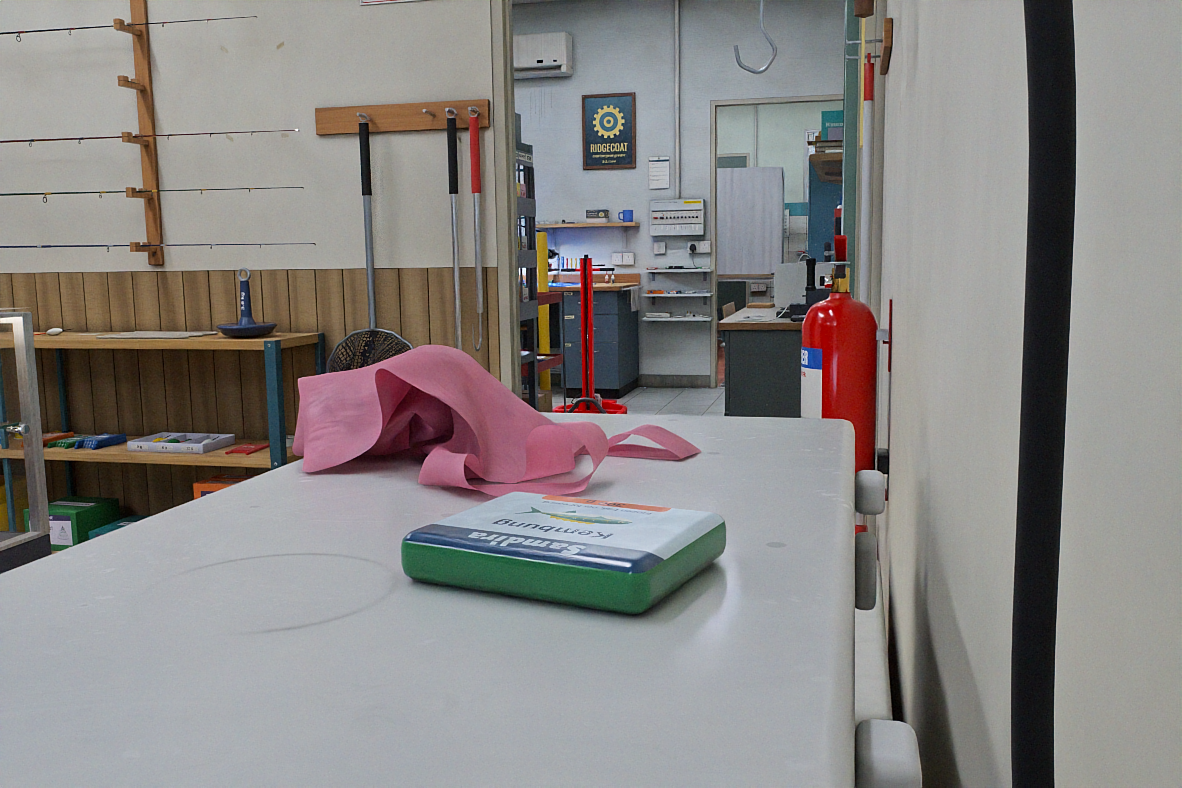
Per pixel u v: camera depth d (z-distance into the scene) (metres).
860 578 1.009
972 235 0.667
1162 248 0.254
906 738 0.471
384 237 3.274
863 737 0.474
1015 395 0.480
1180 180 0.241
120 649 0.523
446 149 3.188
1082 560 0.336
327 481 0.905
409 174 3.227
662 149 7.890
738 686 0.467
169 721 0.441
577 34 7.928
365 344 3.260
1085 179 0.341
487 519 0.643
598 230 8.088
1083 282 0.341
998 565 0.525
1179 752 0.235
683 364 8.068
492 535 0.607
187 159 3.401
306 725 0.435
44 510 2.105
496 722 0.435
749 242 10.631
